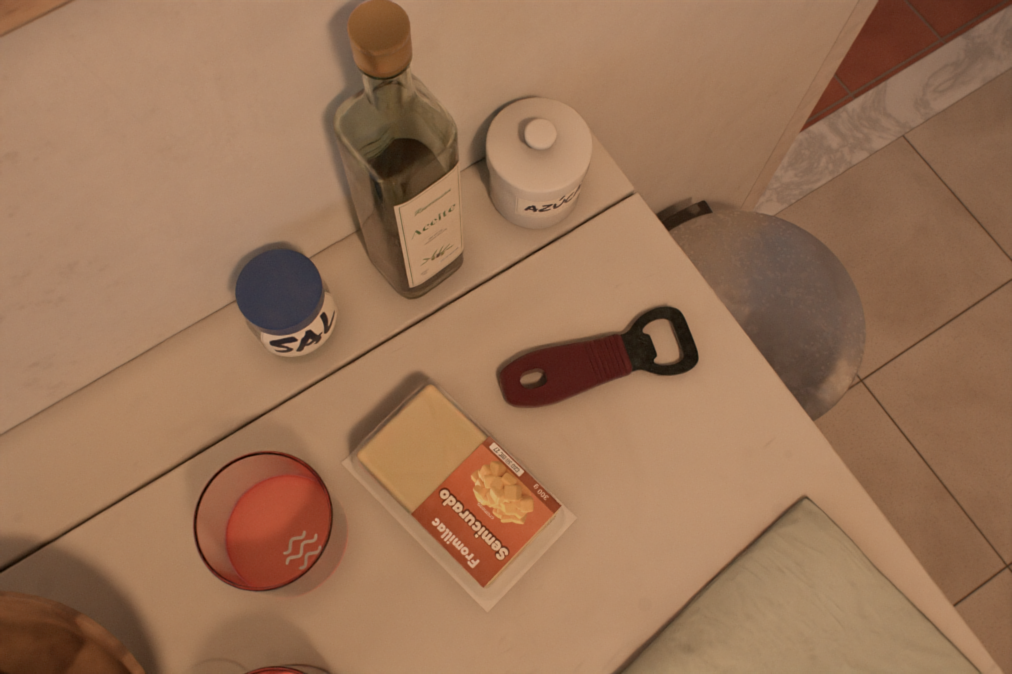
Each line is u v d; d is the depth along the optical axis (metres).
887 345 1.528
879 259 1.573
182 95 0.515
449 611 0.678
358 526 0.695
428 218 0.630
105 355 0.706
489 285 0.752
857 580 0.675
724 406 0.723
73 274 0.597
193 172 0.579
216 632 0.673
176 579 0.683
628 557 0.689
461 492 0.662
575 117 0.713
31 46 0.430
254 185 0.629
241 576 0.681
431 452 0.671
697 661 0.648
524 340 0.738
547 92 0.754
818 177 1.618
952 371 1.516
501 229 0.766
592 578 0.685
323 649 0.669
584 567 0.687
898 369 1.516
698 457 0.711
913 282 1.561
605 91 0.814
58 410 0.720
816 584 0.670
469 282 0.752
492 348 0.736
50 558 0.687
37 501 0.699
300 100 0.579
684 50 0.835
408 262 0.673
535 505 0.660
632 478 0.706
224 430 0.716
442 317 0.743
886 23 1.711
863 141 1.639
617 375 0.719
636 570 0.687
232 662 0.667
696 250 1.129
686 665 0.647
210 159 0.577
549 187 0.696
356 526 0.695
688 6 0.768
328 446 0.713
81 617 0.587
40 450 0.711
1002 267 1.570
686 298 0.749
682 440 0.715
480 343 0.737
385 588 0.682
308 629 0.673
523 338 0.739
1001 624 1.400
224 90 0.531
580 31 0.703
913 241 1.583
